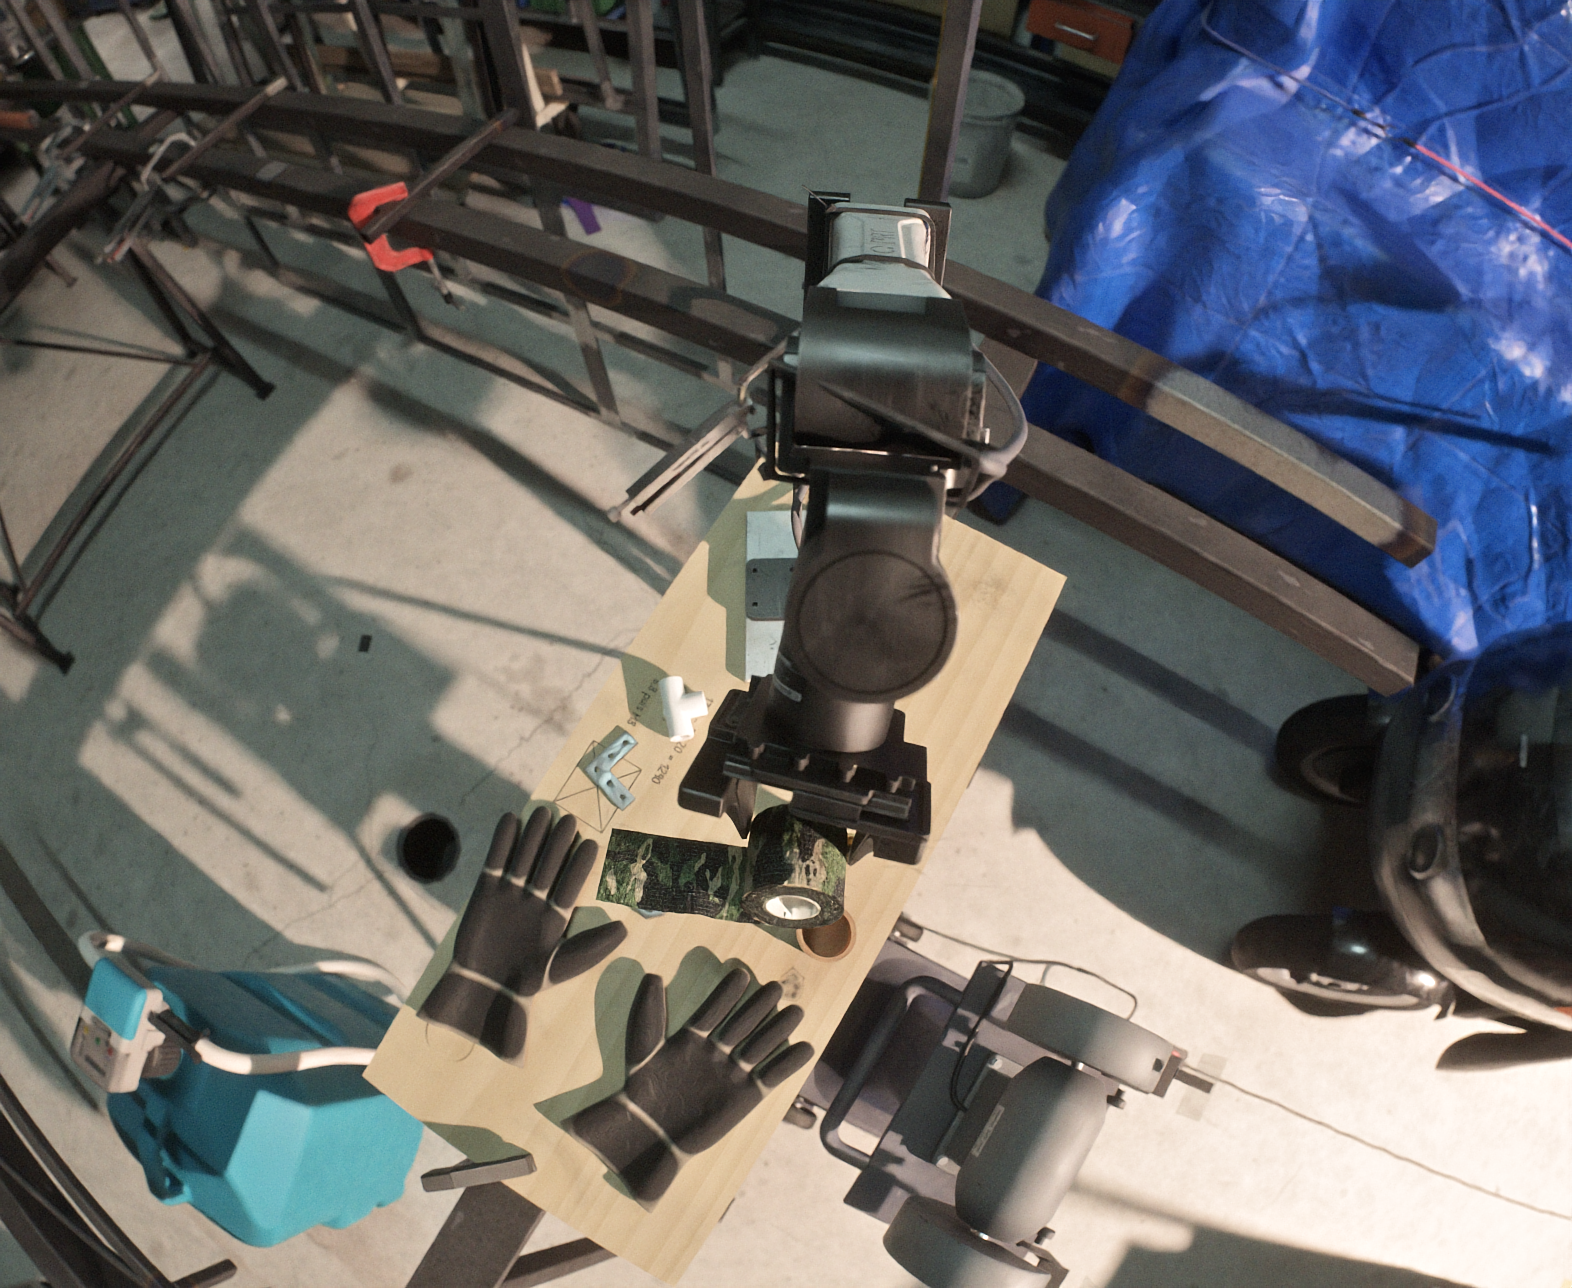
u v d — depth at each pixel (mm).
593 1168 666
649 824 790
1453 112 892
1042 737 1752
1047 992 713
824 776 338
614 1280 1328
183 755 1718
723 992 713
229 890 1602
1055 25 1810
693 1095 687
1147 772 1721
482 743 1743
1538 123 773
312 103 1249
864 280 338
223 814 1667
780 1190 1410
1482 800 857
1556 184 842
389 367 2146
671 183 1079
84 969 1500
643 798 800
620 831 477
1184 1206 1367
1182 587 1887
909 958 1528
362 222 1069
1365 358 1165
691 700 810
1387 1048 1464
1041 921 1608
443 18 1671
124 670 1800
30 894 1558
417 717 1763
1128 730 1756
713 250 1263
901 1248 626
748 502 921
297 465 2026
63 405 2178
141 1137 835
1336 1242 1297
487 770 1721
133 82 1443
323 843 1652
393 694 1783
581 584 1883
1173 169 1093
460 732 1752
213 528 1957
